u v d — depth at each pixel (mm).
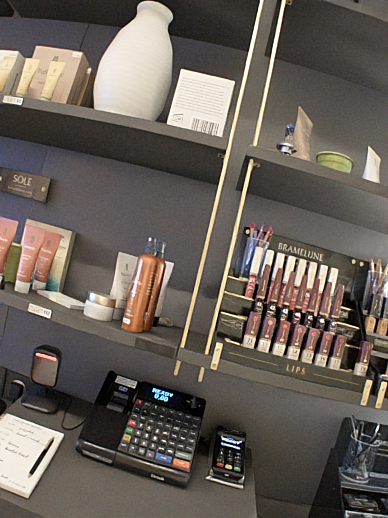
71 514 591
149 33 804
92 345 989
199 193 992
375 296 826
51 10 1001
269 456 943
